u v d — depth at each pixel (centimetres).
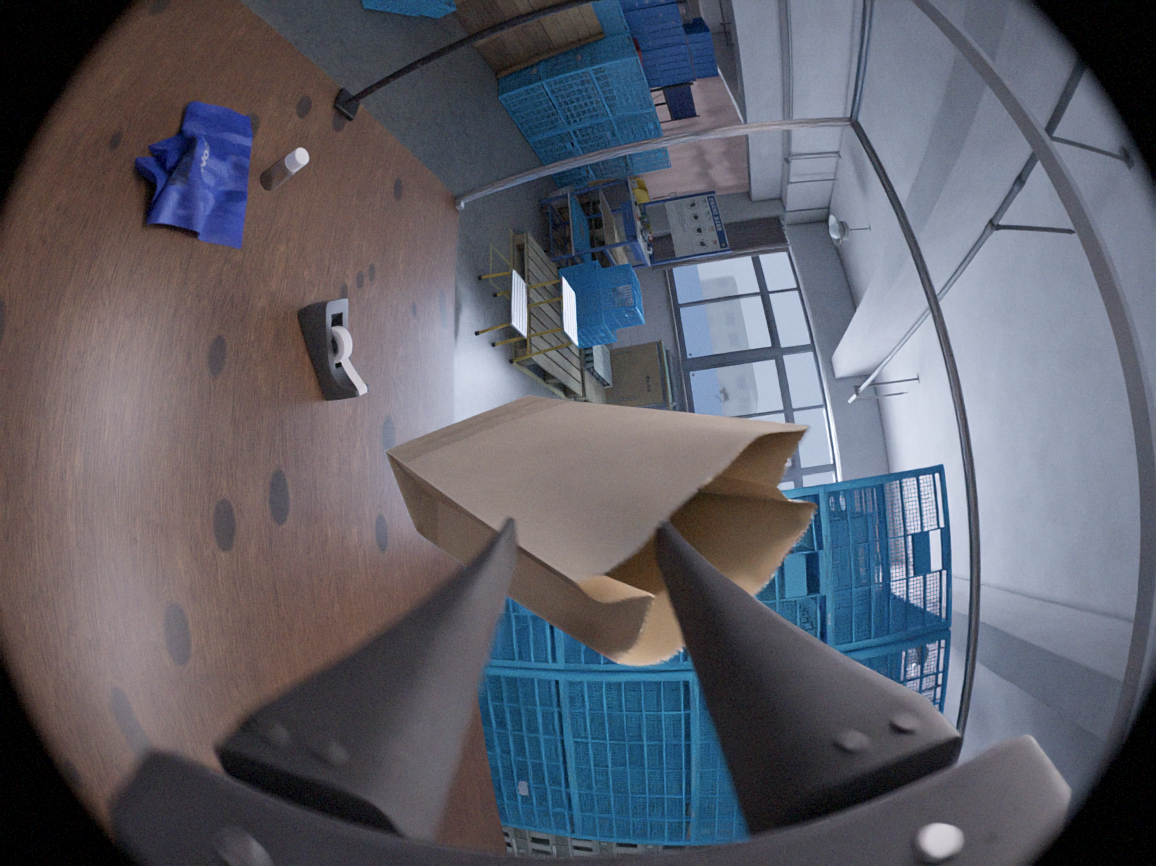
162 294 37.0
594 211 477.5
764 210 522.9
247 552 47.3
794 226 536.8
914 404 362.7
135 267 32.5
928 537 96.1
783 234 518.1
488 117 325.6
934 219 185.2
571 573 14.8
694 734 105.4
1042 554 159.5
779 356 531.3
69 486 24.0
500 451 29.2
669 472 19.1
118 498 30.3
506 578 14.4
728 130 89.4
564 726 116.6
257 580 47.8
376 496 74.2
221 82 38.5
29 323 18.5
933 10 30.5
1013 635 132.7
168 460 37.8
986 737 179.0
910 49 168.8
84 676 19.7
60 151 16.5
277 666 46.9
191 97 34.1
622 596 16.1
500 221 332.0
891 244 250.3
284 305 57.7
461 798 74.4
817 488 107.8
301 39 125.9
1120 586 84.5
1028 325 162.3
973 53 28.6
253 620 45.5
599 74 329.7
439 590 10.5
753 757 5.6
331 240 67.6
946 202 168.3
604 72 328.1
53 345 22.1
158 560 34.1
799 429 21.2
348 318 71.7
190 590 37.5
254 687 42.2
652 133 411.9
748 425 23.1
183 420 40.4
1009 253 163.6
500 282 321.6
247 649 43.2
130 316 32.6
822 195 472.8
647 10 326.2
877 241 371.2
